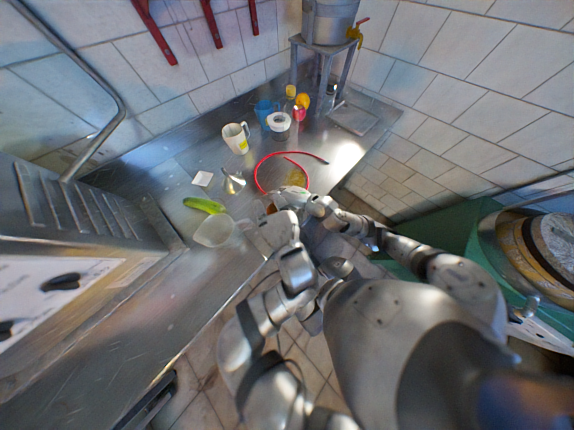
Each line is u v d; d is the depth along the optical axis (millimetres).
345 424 147
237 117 701
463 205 757
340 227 334
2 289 196
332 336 251
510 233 541
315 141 643
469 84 560
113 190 518
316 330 486
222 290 385
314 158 597
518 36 440
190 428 820
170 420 833
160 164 576
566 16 382
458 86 581
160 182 537
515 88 500
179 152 604
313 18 474
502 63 486
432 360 147
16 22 263
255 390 176
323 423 148
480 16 459
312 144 634
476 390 104
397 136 858
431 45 559
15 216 197
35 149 359
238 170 561
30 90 310
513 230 539
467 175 754
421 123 740
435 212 918
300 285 214
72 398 297
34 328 265
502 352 149
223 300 375
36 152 362
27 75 298
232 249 432
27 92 309
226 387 893
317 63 736
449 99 621
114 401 296
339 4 440
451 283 202
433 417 126
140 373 314
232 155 601
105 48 343
